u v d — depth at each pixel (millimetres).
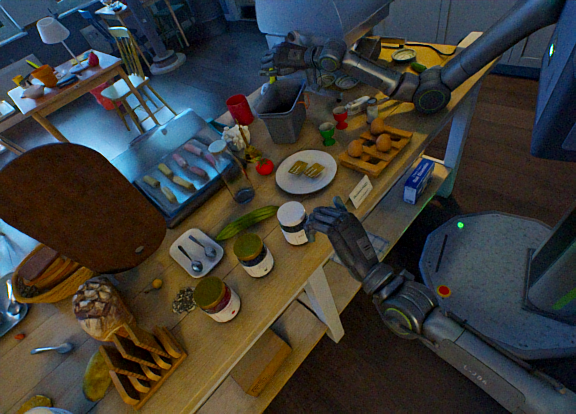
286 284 676
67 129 3553
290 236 699
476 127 1916
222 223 849
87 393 586
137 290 769
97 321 624
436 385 1111
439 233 1226
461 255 1144
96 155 610
